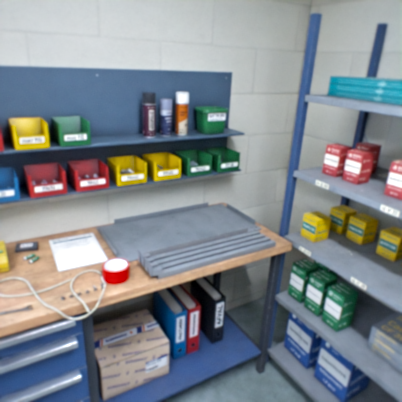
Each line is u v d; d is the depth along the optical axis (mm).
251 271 2686
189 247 1680
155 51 1748
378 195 1471
